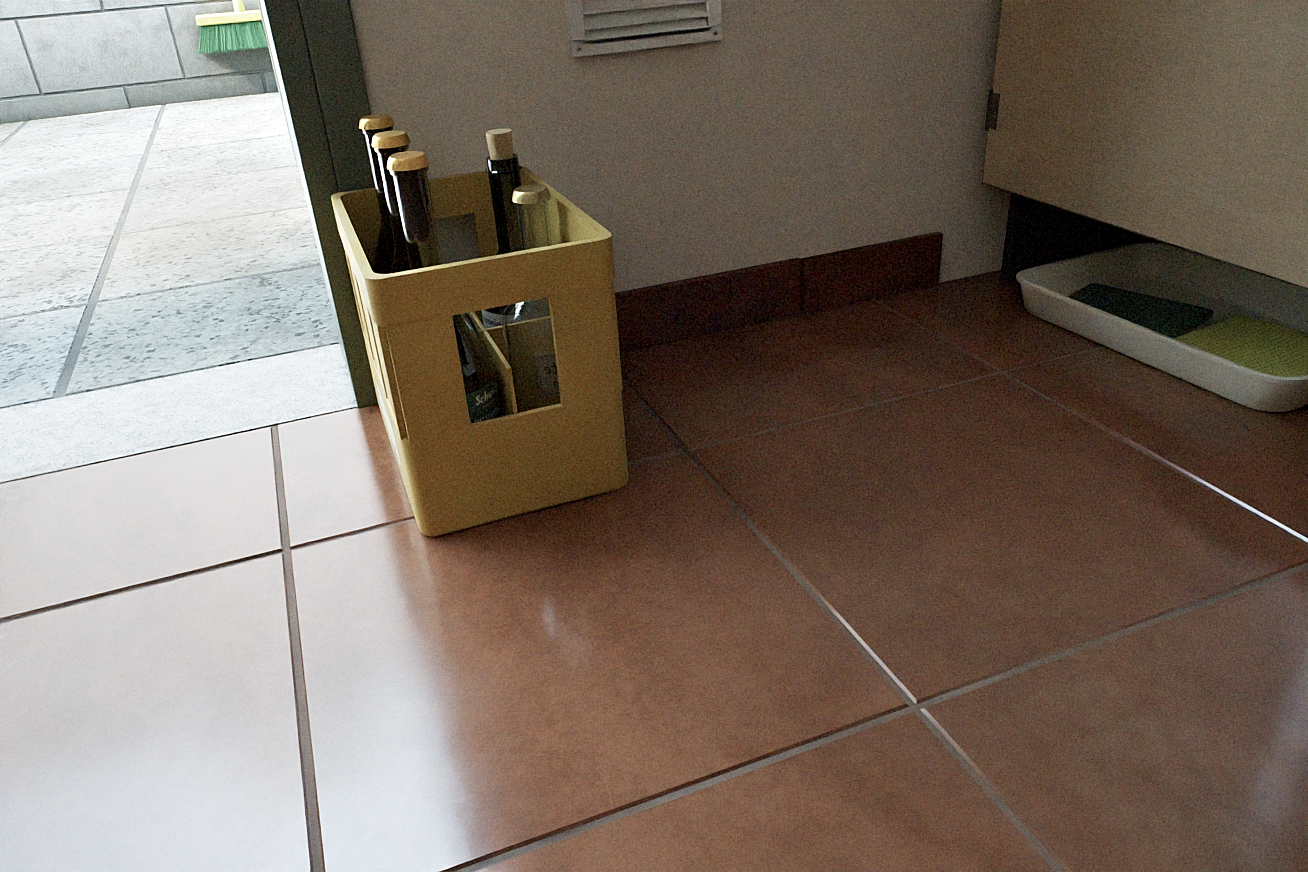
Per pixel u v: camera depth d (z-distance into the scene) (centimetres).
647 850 54.8
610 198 108.0
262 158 229.3
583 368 81.6
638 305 113.9
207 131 264.8
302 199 191.9
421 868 54.6
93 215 191.3
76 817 59.3
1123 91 98.4
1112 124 100.6
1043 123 109.6
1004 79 113.8
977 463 89.2
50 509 92.1
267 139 249.7
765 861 53.7
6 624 76.7
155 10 301.0
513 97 99.4
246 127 266.5
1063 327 114.1
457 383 78.0
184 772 62.0
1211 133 90.2
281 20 88.3
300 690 68.3
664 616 72.7
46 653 73.3
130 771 62.4
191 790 60.7
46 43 294.5
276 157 229.3
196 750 63.6
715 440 95.9
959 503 83.6
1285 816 54.2
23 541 87.4
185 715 66.6
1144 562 74.9
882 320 120.0
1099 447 90.3
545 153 103.1
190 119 284.8
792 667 67.0
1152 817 54.6
